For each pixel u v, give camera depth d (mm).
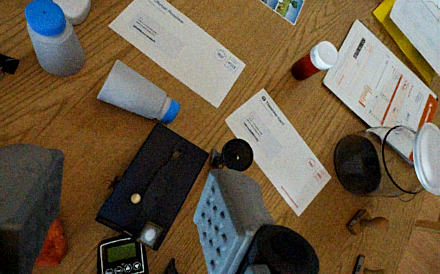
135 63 438
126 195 300
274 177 485
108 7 440
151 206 303
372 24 669
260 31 541
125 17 446
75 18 399
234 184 64
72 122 388
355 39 624
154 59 450
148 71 443
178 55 466
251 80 510
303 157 516
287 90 536
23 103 371
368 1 682
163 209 311
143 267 360
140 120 422
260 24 545
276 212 474
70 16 394
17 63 376
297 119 530
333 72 578
